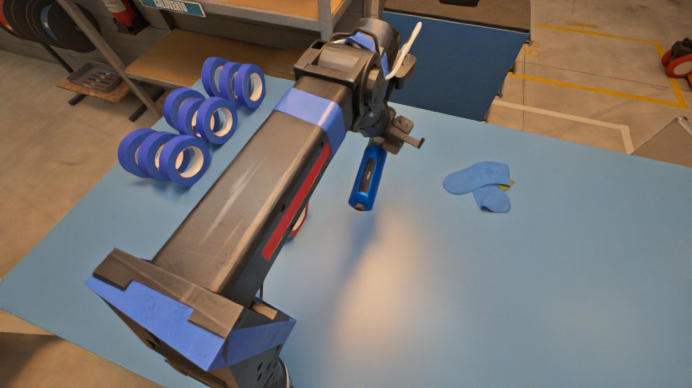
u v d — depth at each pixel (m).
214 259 0.150
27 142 1.836
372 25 0.307
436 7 0.857
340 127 0.230
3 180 1.675
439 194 0.680
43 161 1.750
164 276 0.140
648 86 2.067
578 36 2.425
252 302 0.186
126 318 0.160
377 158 0.464
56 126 1.911
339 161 0.737
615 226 0.631
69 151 1.791
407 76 0.386
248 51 1.413
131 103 2.027
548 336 0.516
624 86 2.070
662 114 1.912
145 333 0.166
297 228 0.621
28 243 1.459
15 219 1.535
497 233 0.625
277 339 0.199
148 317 0.132
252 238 0.158
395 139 0.431
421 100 1.103
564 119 1.896
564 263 0.587
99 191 0.695
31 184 1.658
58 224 0.648
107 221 0.651
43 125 1.918
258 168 0.184
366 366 0.494
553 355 0.500
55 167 1.723
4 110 2.002
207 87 0.786
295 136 0.199
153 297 0.136
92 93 1.835
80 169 1.713
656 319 0.529
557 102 1.986
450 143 0.767
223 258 0.150
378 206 0.664
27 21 1.532
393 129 0.420
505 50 0.851
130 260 0.145
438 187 0.691
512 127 1.862
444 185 0.692
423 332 0.521
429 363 0.495
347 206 0.665
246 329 0.140
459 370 0.489
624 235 0.619
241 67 0.758
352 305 0.548
